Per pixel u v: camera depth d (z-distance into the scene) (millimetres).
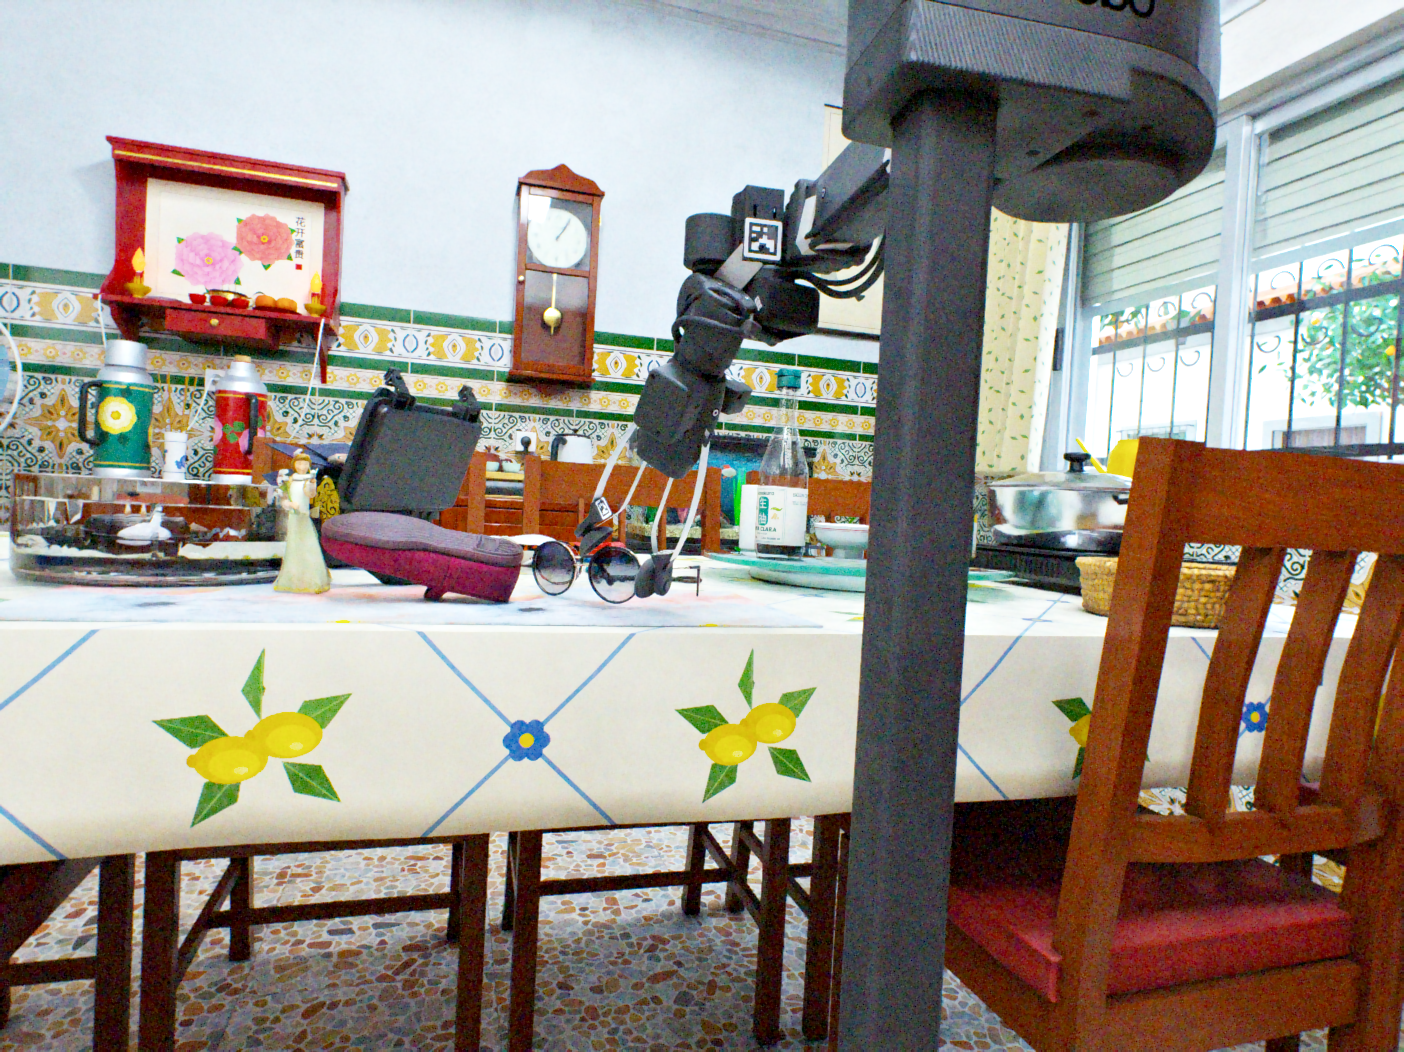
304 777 572
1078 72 357
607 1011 1365
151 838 544
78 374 2498
